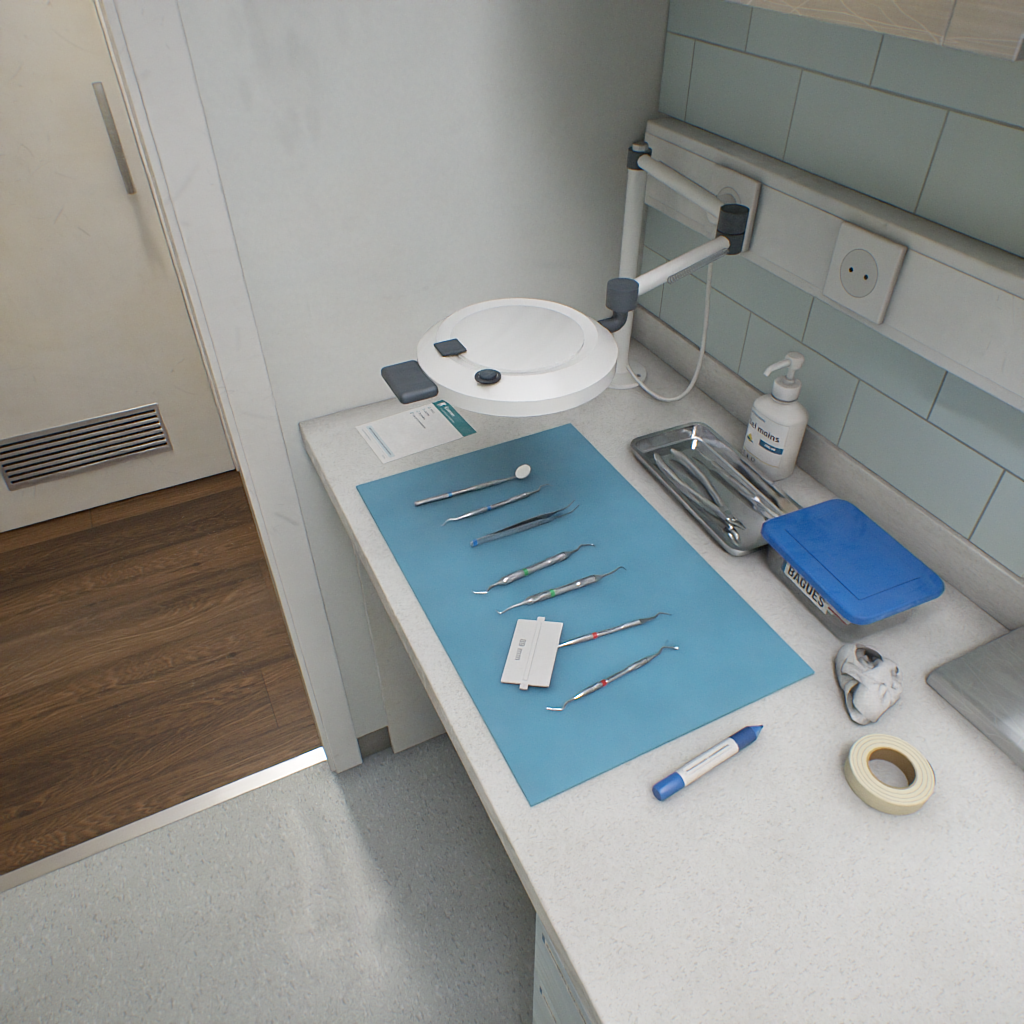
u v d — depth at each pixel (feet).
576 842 2.179
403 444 3.632
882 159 2.674
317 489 4.087
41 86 5.701
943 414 2.755
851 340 3.028
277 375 3.601
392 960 4.665
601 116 3.558
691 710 2.497
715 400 3.886
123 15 2.549
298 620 4.525
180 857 5.151
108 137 6.068
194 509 7.859
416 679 5.316
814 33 2.768
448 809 5.394
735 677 2.594
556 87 3.384
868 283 2.678
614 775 2.335
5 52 5.500
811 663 2.648
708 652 2.675
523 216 3.681
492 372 2.249
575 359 2.345
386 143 3.205
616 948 1.969
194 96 2.770
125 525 7.681
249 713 6.003
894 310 2.652
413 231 3.482
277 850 5.182
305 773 5.611
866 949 1.964
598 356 2.366
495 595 2.885
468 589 2.910
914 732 2.441
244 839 5.241
